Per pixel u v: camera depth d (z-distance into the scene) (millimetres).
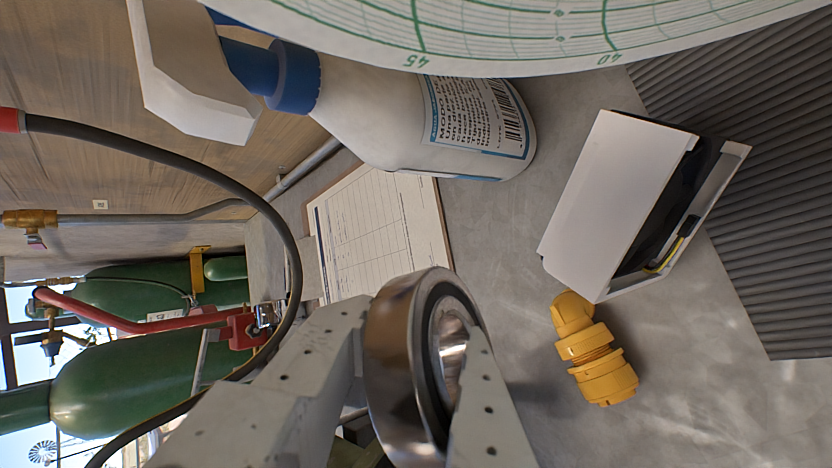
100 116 347
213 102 141
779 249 174
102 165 453
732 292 192
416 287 101
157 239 1078
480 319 135
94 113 341
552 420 274
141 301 1290
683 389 210
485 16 94
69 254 1098
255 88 172
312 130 446
